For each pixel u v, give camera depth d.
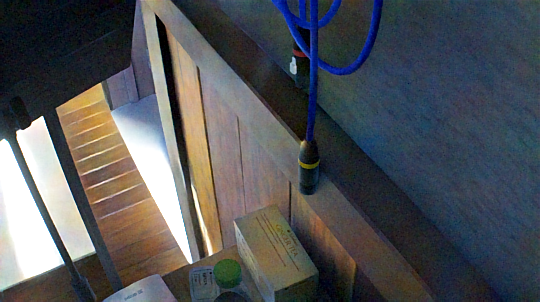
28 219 1.601
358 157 0.538
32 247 1.522
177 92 1.153
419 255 0.452
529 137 0.333
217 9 0.753
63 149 1.226
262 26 0.652
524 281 0.382
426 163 0.455
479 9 0.333
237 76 0.646
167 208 1.927
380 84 0.476
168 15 0.826
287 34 0.601
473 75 0.364
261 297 0.767
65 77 0.796
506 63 0.330
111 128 2.255
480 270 0.432
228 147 0.957
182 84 1.081
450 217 0.449
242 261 0.812
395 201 0.496
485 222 0.407
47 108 0.823
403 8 0.406
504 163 0.365
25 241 1.538
